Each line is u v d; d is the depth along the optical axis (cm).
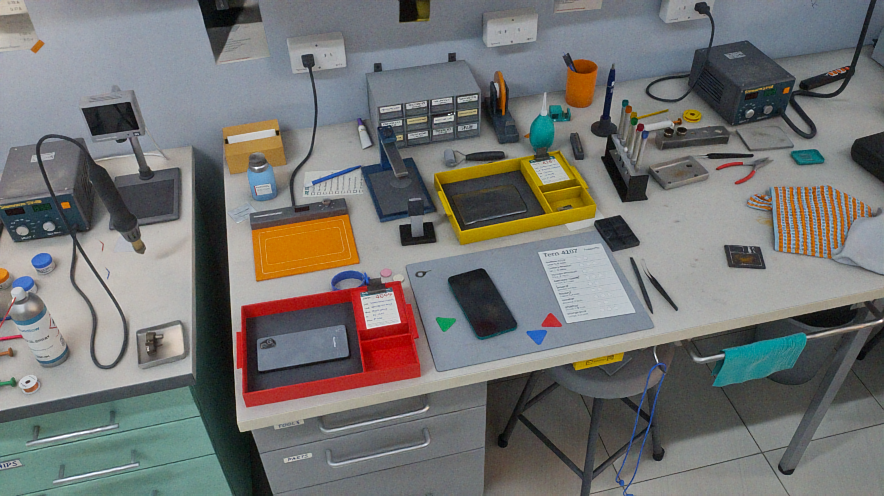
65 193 150.5
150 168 173.4
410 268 147.9
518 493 198.2
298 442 134.7
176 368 131.3
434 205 162.2
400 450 138.0
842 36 205.9
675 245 151.9
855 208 156.0
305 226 157.1
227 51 167.2
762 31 198.4
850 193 162.9
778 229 152.8
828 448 206.5
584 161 172.7
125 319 138.6
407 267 148.1
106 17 156.3
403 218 159.3
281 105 179.2
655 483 199.7
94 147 174.9
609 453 206.4
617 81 197.9
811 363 213.4
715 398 219.0
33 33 154.8
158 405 138.2
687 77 198.6
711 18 180.2
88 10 154.5
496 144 178.1
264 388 127.4
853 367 226.3
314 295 138.7
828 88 193.6
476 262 148.8
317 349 132.2
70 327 138.5
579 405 218.0
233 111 177.3
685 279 144.9
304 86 177.4
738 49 187.7
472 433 146.2
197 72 168.8
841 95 191.1
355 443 139.1
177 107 173.2
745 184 165.7
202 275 174.0
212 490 159.7
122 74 165.0
